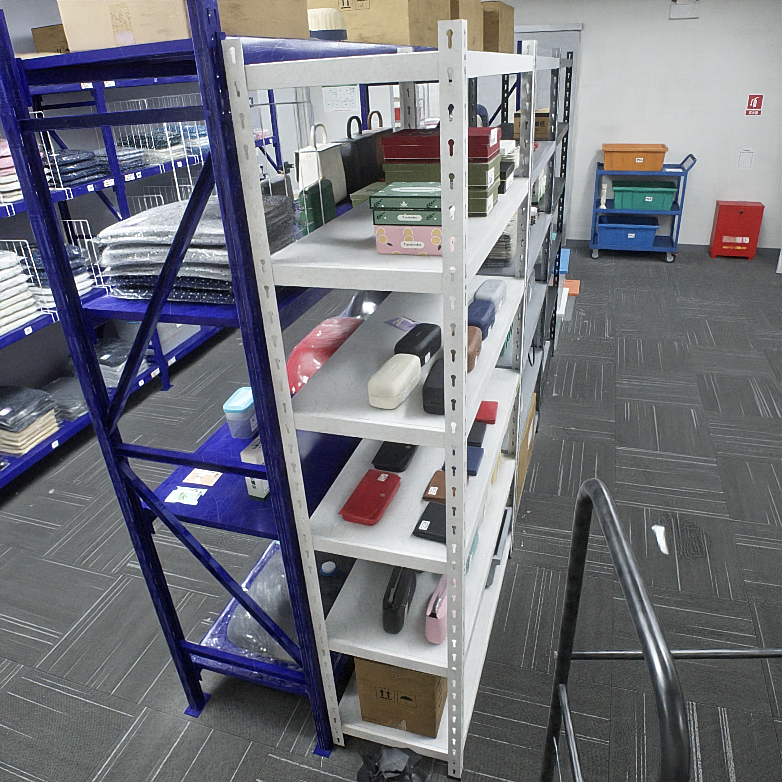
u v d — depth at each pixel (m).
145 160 3.901
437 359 1.492
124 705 2.015
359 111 6.740
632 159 5.741
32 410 3.137
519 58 1.441
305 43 1.272
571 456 3.183
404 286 1.083
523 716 1.919
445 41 0.879
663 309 4.943
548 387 3.864
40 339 3.741
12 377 3.572
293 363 2.207
